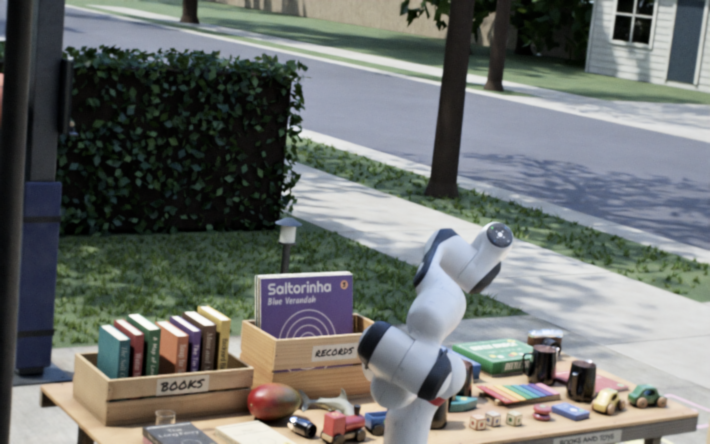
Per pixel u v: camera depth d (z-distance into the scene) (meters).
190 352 3.469
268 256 8.873
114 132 8.978
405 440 3.168
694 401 6.588
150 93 9.062
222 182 9.444
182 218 9.382
